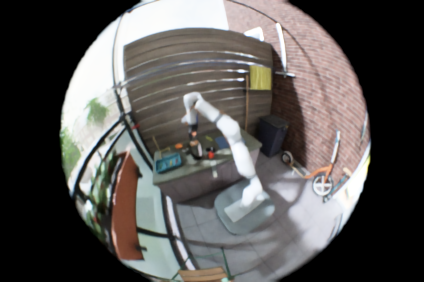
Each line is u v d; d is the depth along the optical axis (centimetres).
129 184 31.0
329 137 64.8
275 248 37.1
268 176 120.4
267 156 151.8
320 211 44.4
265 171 128.5
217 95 111.5
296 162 128.3
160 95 85.6
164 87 83.2
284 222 61.0
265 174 124.2
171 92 89.1
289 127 134.0
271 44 89.6
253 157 106.7
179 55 70.6
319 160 84.7
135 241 11.5
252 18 70.5
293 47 60.4
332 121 55.8
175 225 74.4
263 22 63.4
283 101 129.2
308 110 90.7
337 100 38.8
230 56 89.2
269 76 94.9
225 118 50.3
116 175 28.6
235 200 74.9
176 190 84.6
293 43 55.2
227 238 62.0
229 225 56.1
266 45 89.7
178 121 108.9
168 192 81.3
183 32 54.9
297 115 112.3
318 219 37.0
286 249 29.1
